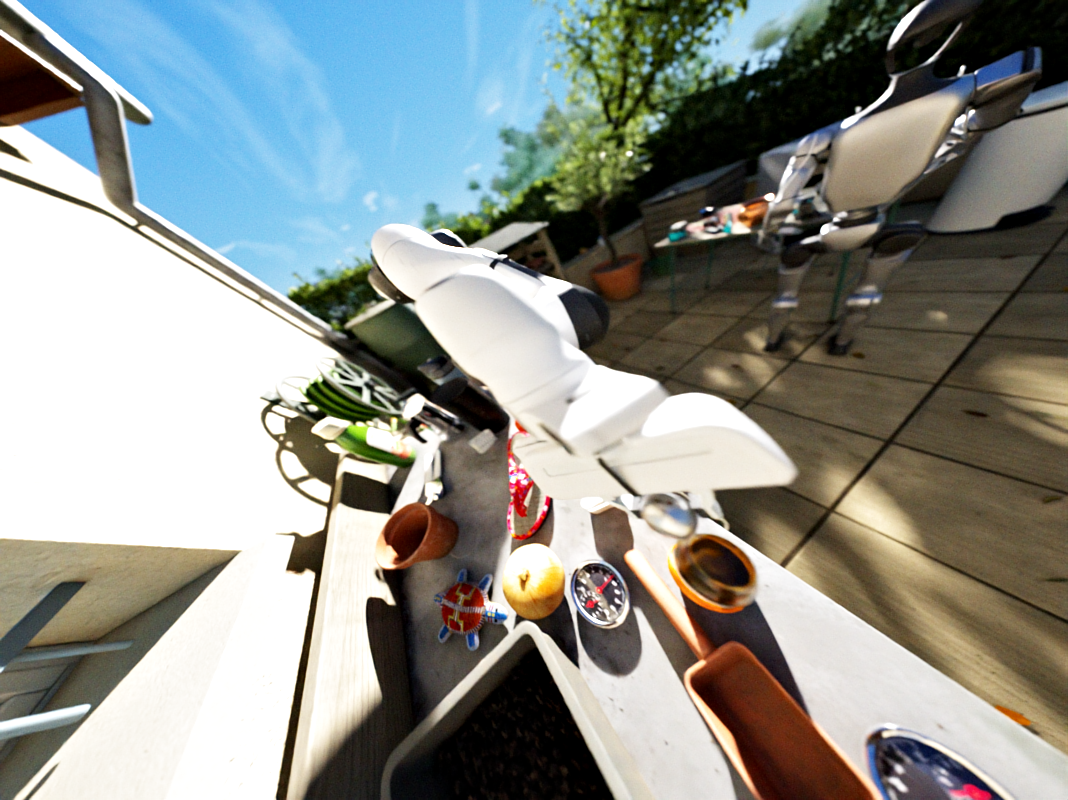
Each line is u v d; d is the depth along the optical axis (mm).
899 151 651
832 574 701
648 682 249
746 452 141
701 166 2830
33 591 285
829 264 1620
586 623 300
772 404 1135
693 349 1612
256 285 1361
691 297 2098
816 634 232
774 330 1280
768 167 1827
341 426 555
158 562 334
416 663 336
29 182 823
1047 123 1099
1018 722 477
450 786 238
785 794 179
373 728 267
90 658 316
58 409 373
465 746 243
